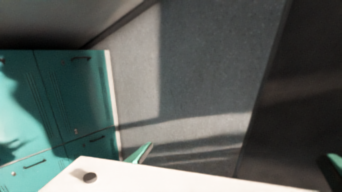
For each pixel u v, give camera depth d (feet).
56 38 2.886
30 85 2.534
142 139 3.869
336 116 0.365
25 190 2.969
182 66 2.576
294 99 0.397
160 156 3.725
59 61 2.723
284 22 0.359
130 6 2.413
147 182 0.170
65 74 2.854
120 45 3.152
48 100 2.786
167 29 2.488
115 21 2.772
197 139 2.946
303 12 0.335
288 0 0.344
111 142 4.149
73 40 3.143
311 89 0.372
